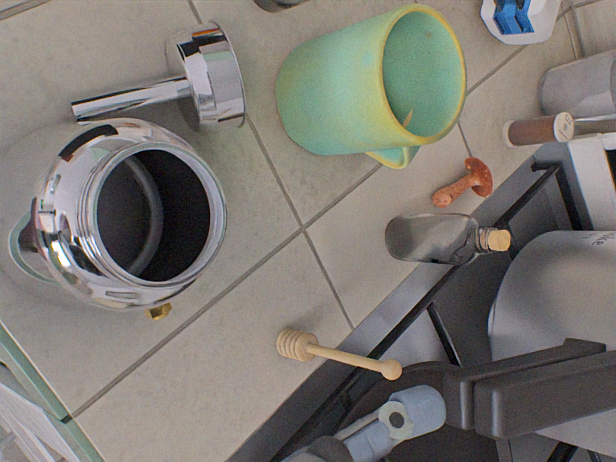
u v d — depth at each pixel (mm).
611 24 675
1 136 353
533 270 614
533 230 736
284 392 475
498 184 630
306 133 450
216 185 318
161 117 408
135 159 395
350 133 421
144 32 401
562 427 600
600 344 534
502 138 630
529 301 599
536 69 660
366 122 403
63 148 299
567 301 573
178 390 422
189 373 426
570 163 705
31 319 365
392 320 599
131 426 403
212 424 438
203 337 432
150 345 408
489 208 685
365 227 522
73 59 375
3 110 354
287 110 451
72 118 375
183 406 424
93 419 388
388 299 595
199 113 372
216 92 367
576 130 702
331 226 499
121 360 397
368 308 527
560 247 621
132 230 397
